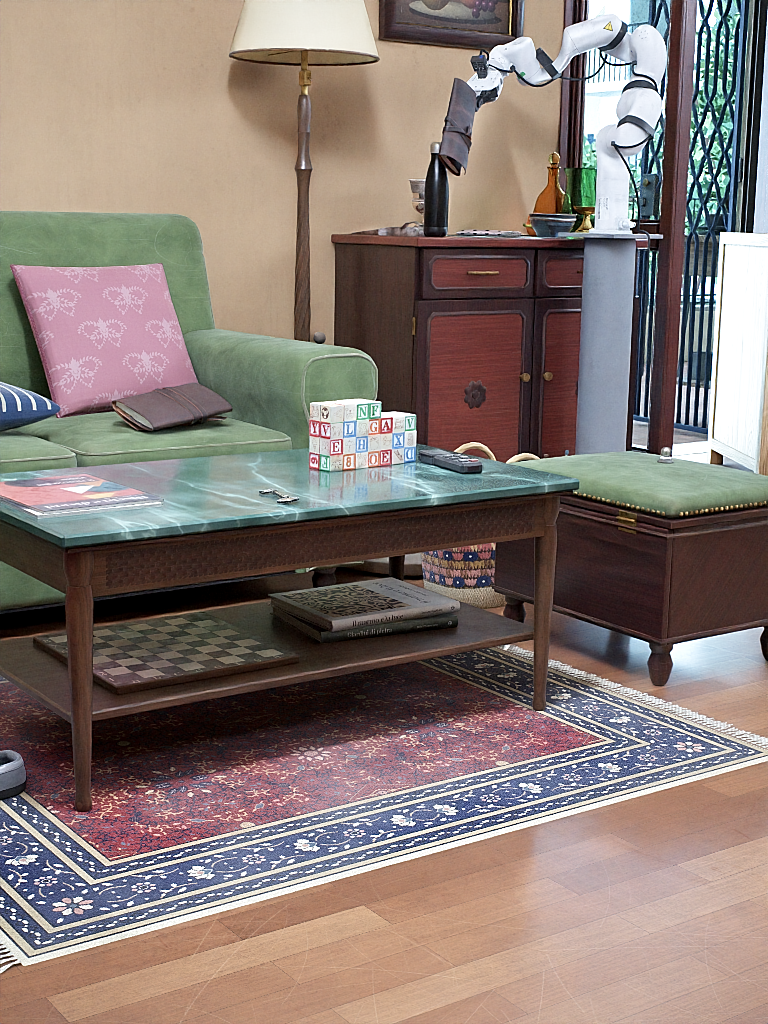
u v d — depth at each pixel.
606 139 4.399
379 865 2.162
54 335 3.656
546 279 4.573
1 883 2.073
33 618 3.437
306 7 4.016
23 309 3.770
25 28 3.988
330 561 2.509
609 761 2.588
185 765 2.529
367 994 1.807
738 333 5.507
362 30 4.105
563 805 2.389
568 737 2.704
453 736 2.697
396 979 1.844
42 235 3.826
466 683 3.005
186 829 2.267
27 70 4.010
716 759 2.608
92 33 4.095
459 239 4.342
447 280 4.361
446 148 4.220
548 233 4.647
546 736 2.707
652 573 2.976
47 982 1.820
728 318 5.626
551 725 2.766
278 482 2.665
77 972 1.846
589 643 3.325
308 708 2.834
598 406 4.526
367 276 4.504
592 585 3.121
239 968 1.863
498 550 3.361
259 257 4.504
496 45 4.840
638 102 4.333
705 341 10.169
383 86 4.653
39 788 2.416
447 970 1.869
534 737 2.700
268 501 2.487
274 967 1.868
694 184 6.460
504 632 2.818
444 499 2.588
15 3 3.962
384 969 1.868
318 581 3.692
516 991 1.821
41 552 2.343
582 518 3.126
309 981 1.835
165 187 4.293
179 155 4.301
